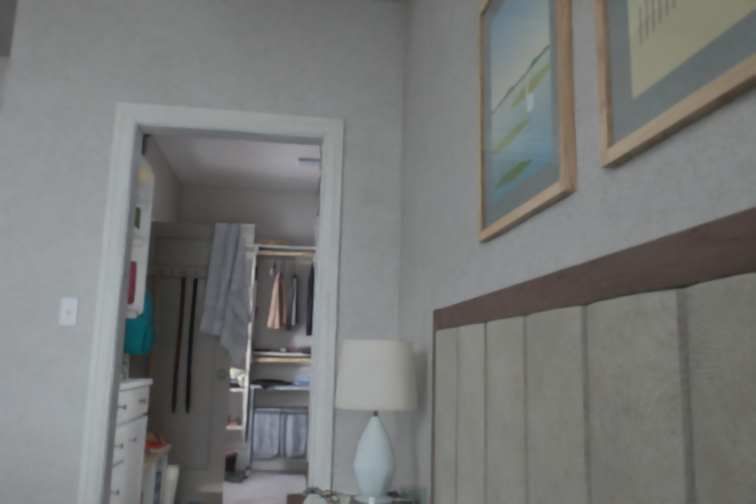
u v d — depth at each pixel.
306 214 6.371
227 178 5.976
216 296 4.590
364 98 2.866
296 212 6.358
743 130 0.667
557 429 0.883
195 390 4.512
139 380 3.227
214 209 6.240
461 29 1.885
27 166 2.596
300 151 5.144
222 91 2.772
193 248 4.667
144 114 2.691
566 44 1.098
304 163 5.297
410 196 2.588
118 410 2.827
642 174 0.860
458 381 1.413
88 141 2.650
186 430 4.458
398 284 2.751
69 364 2.498
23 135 2.614
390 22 2.947
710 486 0.564
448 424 1.480
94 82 2.694
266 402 6.018
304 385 5.762
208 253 4.683
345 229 2.755
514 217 1.292
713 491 0.559
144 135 3.266
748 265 0.552
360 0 2.942
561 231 1.113
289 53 2.847
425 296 2.208
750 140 0.656
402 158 2.829
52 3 2.722
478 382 1.273
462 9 1.884
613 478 0.725
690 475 0.612
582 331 0.848
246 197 6.307
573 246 1.063
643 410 0.674
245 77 2.798
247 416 5.828
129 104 2.684
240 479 5.254
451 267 1.869
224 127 2.737
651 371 0.665
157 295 4.495
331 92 2.847
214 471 4.442
